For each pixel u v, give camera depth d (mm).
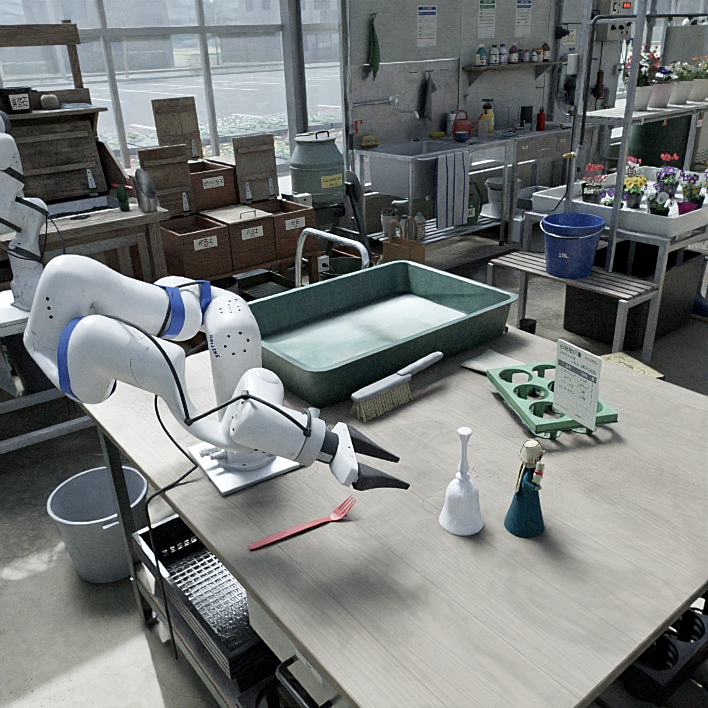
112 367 1017
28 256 2568
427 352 1697
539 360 1734
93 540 2018
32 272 2597
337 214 4436
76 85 3595
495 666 900
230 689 1519
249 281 4223
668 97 3257
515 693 862
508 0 5321
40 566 2194
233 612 1700
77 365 1017
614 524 1149
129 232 3248
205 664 1583
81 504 2225
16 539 2320
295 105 4493
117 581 2120
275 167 4038
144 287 1162
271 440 1004
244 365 1238
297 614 994
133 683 1777
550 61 5610
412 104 5055
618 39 6127
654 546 1097
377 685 880
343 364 1501
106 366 1017
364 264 2225
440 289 2070
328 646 940
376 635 954
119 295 1131
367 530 1158
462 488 1123
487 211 5609
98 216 3189
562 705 844
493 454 1354
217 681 1539
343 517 1192
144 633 1928
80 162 3536
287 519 1193
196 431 1068
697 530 1128
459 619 975
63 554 2243
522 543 1115
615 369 1672
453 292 2030
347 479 1013
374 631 960
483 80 5423
